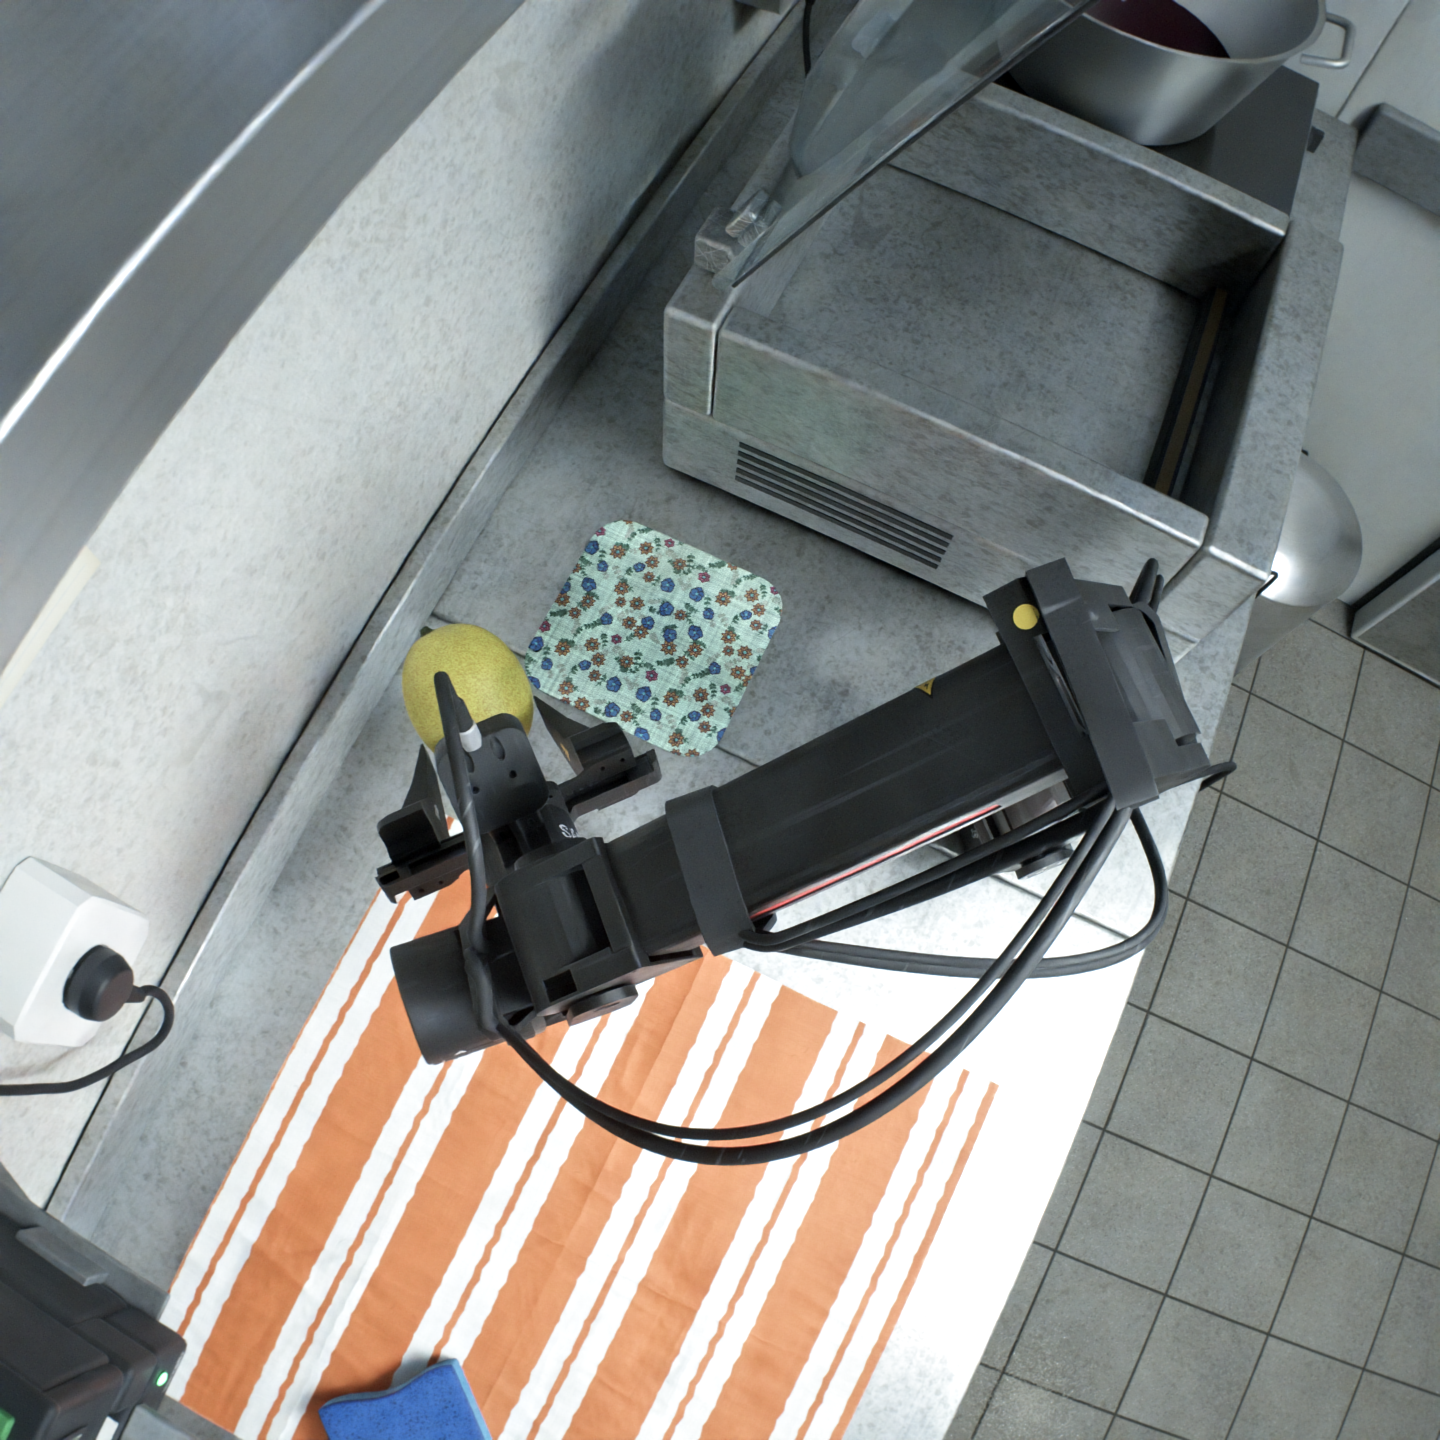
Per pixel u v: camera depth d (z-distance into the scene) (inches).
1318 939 67.35
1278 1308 59.97
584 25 25.96
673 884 17.60
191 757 24.88
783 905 18.14
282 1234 27.73
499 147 25.34
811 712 33.06
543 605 33.76
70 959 19.74
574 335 34.17
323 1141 28.59
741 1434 26.68
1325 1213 61.83
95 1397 13.09
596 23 26.49
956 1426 57.53
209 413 19.90
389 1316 27.23
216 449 20.66
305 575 26.51
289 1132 28.61
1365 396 57.92
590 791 24.83
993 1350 59.00
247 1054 29.23
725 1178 28.83
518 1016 20.53
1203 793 70.13
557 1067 29.56
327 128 6.25
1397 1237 61.35
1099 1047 30.32
